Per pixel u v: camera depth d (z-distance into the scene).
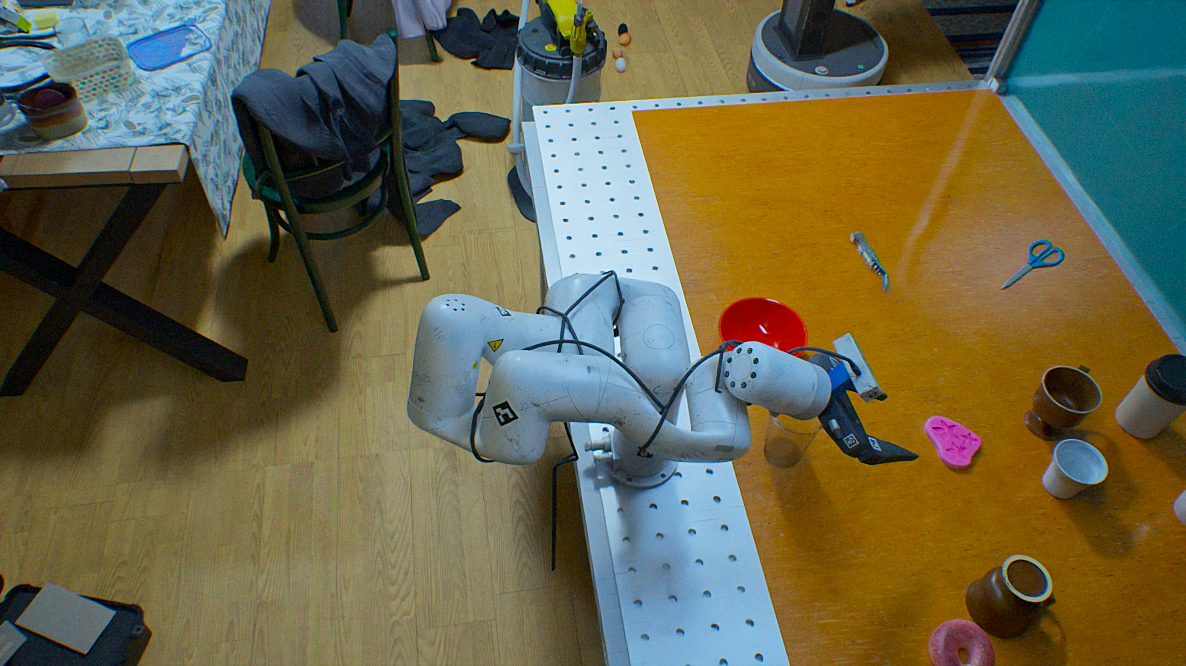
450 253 2.926
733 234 1.784
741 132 1.992
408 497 2.356
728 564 1.336
